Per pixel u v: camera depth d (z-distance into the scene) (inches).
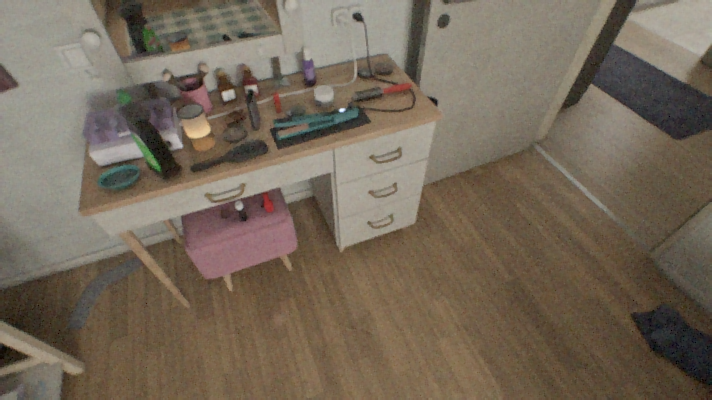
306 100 51.36
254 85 50.36
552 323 60.43
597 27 68.22
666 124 93.39
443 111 65.42
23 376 50.60
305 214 75.63
